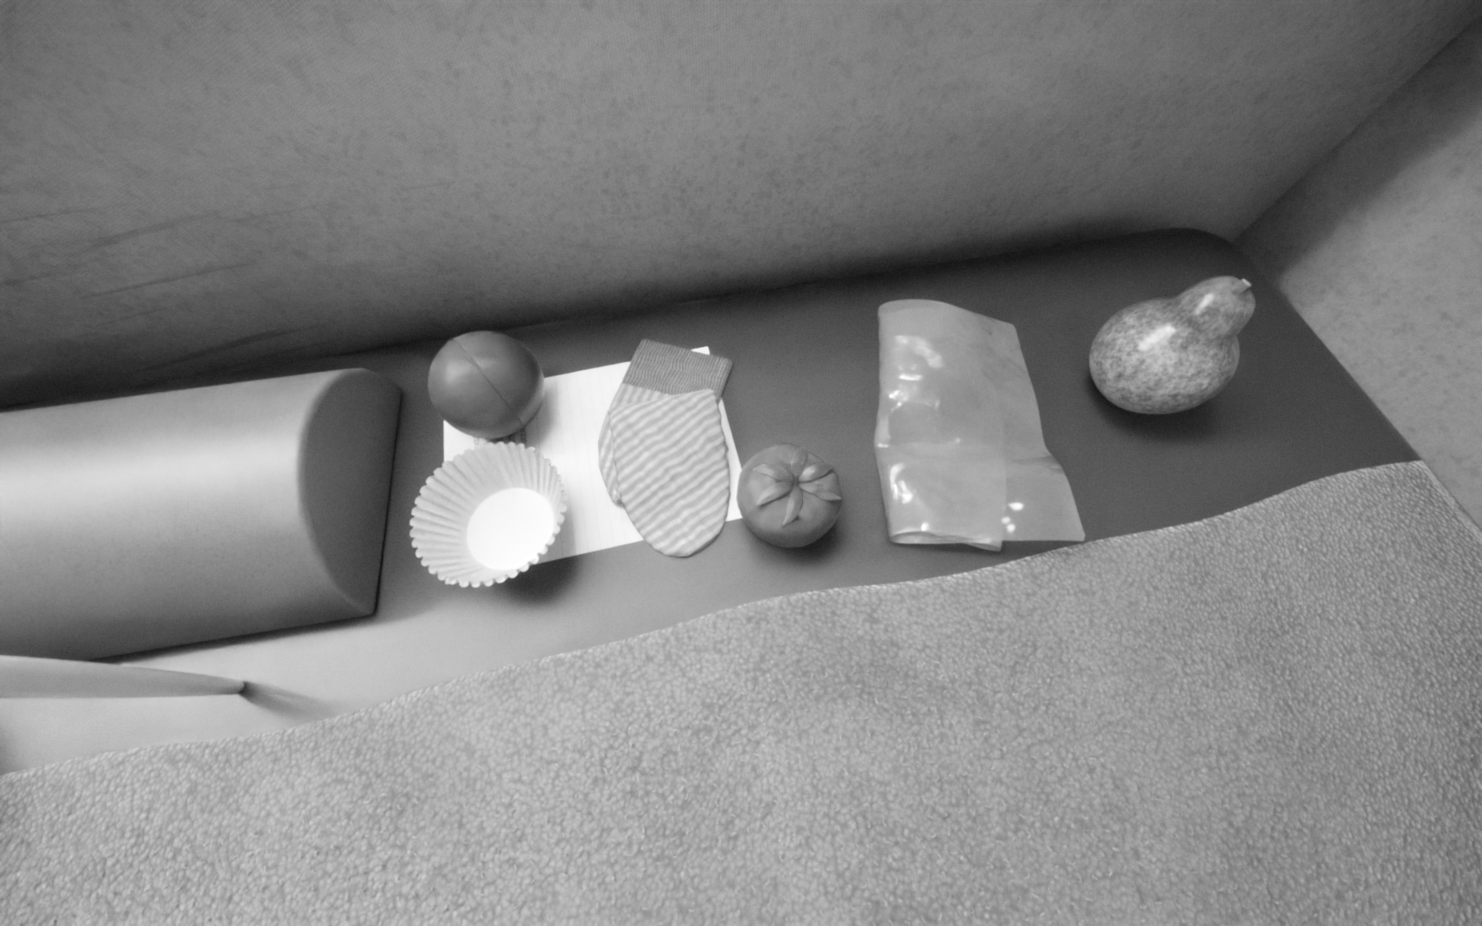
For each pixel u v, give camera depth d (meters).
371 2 0.231
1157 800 0.248
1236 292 0.275
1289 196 0.458
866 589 0.291
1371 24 0.333
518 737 0.260
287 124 0.267
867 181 0.365
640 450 0.311
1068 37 0.304
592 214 0.347
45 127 0.249
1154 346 0.297
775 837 0.243
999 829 0.244
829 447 0.334
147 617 0.257
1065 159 0.382
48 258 0.304
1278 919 0.230
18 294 0.319
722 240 0.387
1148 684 0.271
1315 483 0.317
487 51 0.256
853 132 0.331
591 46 0.262
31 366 0.368
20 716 0.269
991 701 0.267
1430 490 0.315
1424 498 0.313
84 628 0.256
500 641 0.284
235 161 0.277
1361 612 0.286
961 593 0.289
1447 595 0.289
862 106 0.317
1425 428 0.400
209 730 0.266
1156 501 0.318
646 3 0.251
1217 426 0.340
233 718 0.269
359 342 0.407
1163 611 0.286
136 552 0.244
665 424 0.318
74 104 0.243
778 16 0.266
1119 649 0.278
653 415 0.320
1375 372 0.423
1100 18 0.298
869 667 0.274
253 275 0.338
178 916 0.230
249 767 0.254
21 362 0.363
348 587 0.270
